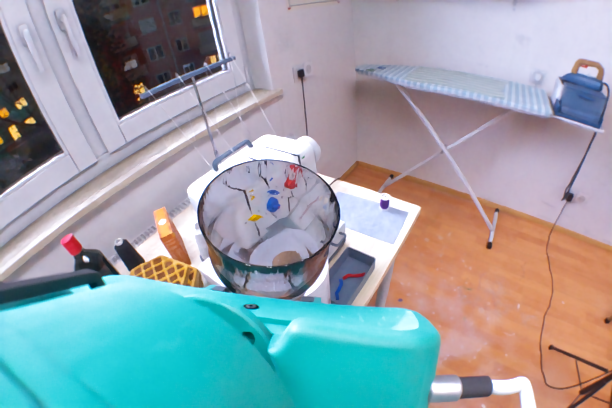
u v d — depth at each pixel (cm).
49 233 65.8
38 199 70.3
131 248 70.9
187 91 103.3
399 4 136.7
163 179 98.1
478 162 166.7
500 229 160.9
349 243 73.6
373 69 146.6
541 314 113.9
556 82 99.0
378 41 159.6
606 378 60.2
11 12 45.2
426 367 8.7
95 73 73.1
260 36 111.6
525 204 159.3
